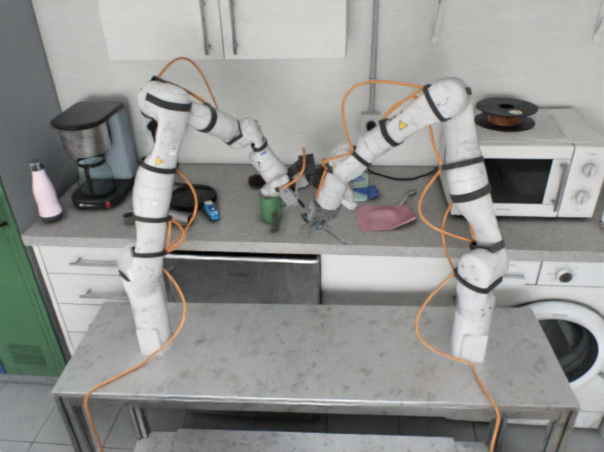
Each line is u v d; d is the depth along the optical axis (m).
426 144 2.121
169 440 1.958
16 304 2.135
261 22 1.653
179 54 1.733
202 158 2.260
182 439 1.842
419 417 2.186
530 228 1.722
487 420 2.131
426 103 1.203
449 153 1.259
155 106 1.179
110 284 1.920
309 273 1.749
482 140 1.681
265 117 2.133
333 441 1.814
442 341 1.475
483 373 1.369
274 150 2.205
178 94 1.180
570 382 1.920
